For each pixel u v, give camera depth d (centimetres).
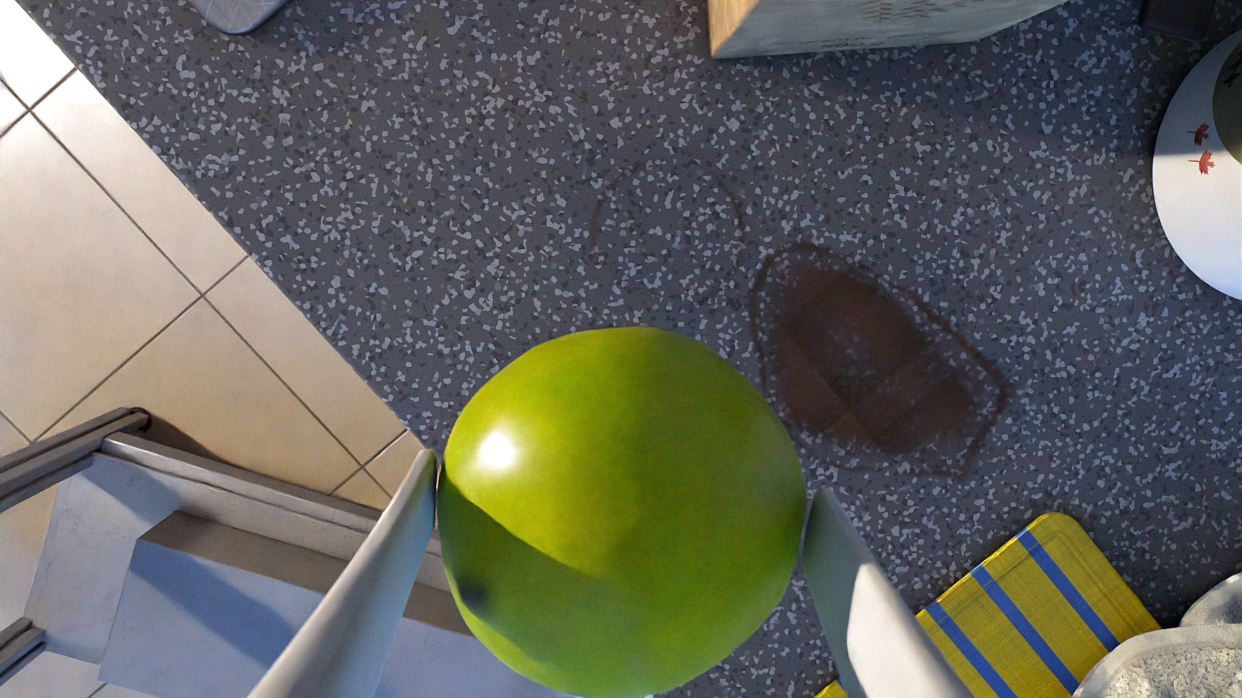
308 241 35.3
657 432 13.9
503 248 35.7
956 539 38.6
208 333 124.4
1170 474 38.7
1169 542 39.2
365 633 11.2
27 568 128.0
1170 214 35.5
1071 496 38.6
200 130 34.4
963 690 10.8
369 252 35.5
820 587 15.3
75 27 33.7
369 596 11.5
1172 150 34.7
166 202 121.4
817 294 36.6
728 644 14.8
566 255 35.9
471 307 36.0
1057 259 37.0
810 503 38.0
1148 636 38.7
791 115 35.6
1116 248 37.1
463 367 36.4
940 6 27.9
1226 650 37.8
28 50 117.6
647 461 13.6
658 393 14.4
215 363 125.0
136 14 33.7
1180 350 37.9
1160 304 37.5
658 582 13.4
